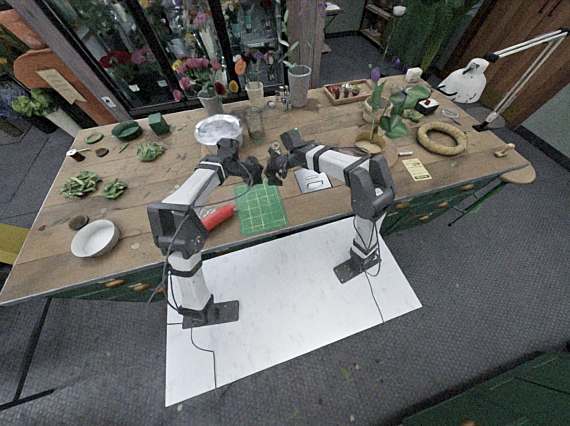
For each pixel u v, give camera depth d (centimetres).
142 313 141.7
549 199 188.6
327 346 129.5
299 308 63.6
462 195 119.0
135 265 71.3
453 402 102.7
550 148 216.7
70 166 99.4
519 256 159.1
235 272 70.1
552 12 194.1
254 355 57.1
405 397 115.2
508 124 247.4
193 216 38.3
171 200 38.7
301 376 121.5
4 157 234.6
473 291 145.7
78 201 87.3
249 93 110.3
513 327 132.8
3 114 214.7
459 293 145.2
